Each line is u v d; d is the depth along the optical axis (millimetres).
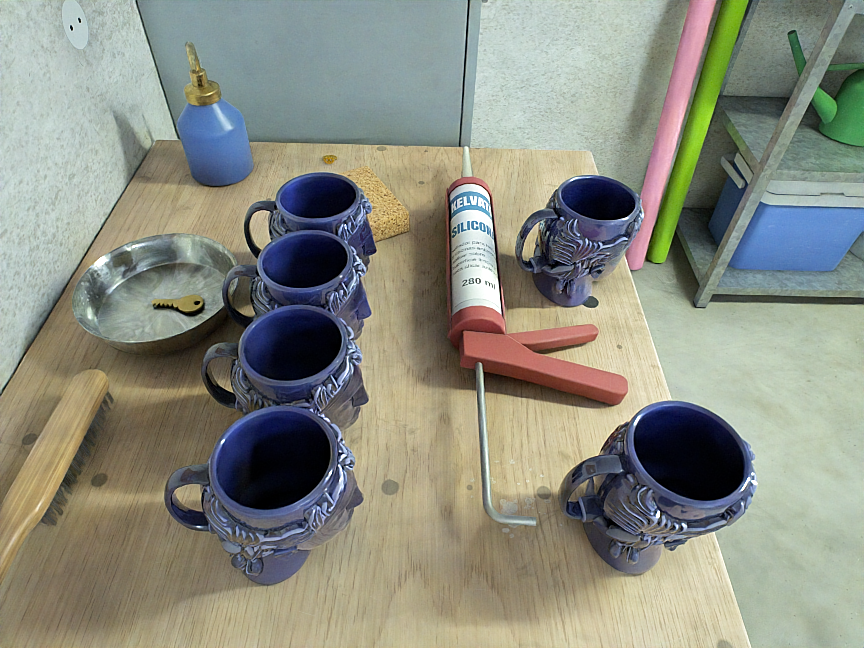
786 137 1470
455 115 875
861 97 1561
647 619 415
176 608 411
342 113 873
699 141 1768
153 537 444
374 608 415
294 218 537
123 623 403
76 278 629
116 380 541
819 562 1360
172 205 719
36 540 440
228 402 485
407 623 409
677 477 448
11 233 544
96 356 559
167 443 498
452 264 606
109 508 458
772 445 1570
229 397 487
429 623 409
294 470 435
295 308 461
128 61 749
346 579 428
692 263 1948
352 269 499
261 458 421
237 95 853
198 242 618
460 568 435
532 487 481
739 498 365
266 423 403
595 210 619
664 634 408
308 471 434
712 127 1911
